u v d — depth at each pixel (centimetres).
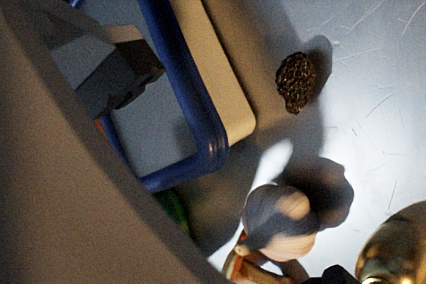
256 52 26.5
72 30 6.6
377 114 21.6
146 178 25.1
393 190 21.0
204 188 30.5
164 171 23.7
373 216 21.7
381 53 21.4
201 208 31.0
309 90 22.8
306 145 24.4
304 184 24.6
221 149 22.0
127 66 7.6
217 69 26.1
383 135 21.3
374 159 21.7
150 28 23.3
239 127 24.6
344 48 22.7
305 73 22.3
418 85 20.1
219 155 21.9
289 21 24.9
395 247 17.9
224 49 28.3
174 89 22.2
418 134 20.1
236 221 28.5
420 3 20.0
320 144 23.8
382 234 19.4
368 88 21.9
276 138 25.8
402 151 20.7
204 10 28.8
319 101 23.8
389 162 21.1
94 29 7.2
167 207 30.7
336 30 23.0
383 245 18.3
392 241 18.4
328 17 23.3
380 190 21.4
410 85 20.4
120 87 7.6
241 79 27.4
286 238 20.7
